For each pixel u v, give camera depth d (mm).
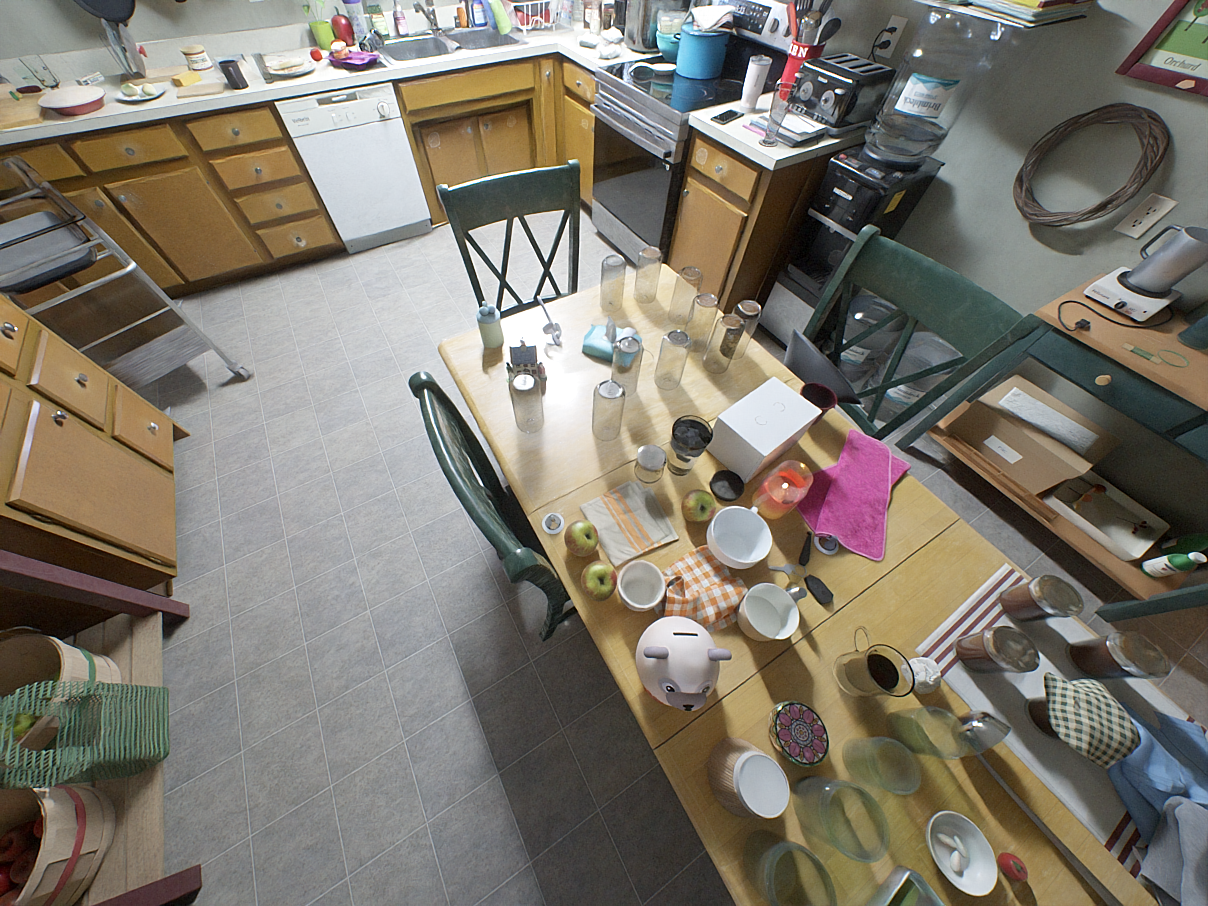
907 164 1576
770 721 704
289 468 1887
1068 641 796
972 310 1063
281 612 1541
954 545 904
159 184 2094
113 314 1938
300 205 2446
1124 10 1194
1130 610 1449
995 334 1029
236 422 2032
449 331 2401
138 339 1844
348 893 1135
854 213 1694
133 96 1962
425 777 1274
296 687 1407
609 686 1410
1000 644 704
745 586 803
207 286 2606
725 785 626
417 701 1385
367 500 1798
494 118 2700
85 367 1516
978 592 847
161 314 1938
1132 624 1522
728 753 652
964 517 1757
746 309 1097
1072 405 1640
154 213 2161
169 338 1884
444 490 1825
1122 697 746
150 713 1200
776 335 2299
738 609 807
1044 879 617
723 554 814
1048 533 1718
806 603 836
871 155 1619
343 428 2013
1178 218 1258
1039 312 1322
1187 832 618
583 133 2663
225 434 1992
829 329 2278
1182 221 1254
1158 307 1244
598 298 1377
